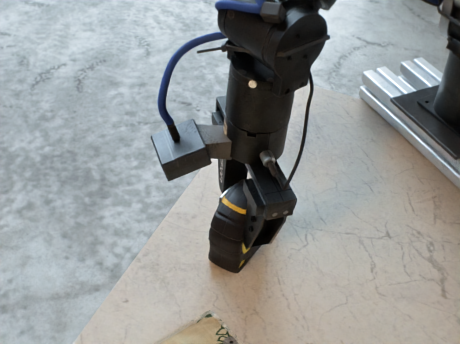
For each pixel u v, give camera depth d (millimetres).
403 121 890
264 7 504
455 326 666
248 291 686
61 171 1887
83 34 2443
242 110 578
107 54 2349
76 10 2576
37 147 1957
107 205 1800
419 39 2577
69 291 1579
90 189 1841
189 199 779
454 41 787
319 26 529
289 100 579
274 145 606
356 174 830
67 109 2101
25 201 1790
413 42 2556
